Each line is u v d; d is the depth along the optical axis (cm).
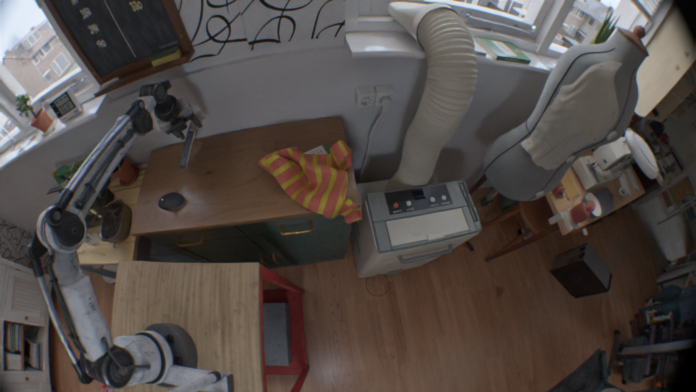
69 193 18.9
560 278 123.6
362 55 53.5
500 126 98.7
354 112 81.8
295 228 76.9
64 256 20.6
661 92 40.1
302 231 70.6
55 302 109.6
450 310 125.3
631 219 146.8
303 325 112.5
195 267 52.1
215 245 84.4
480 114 89.6
